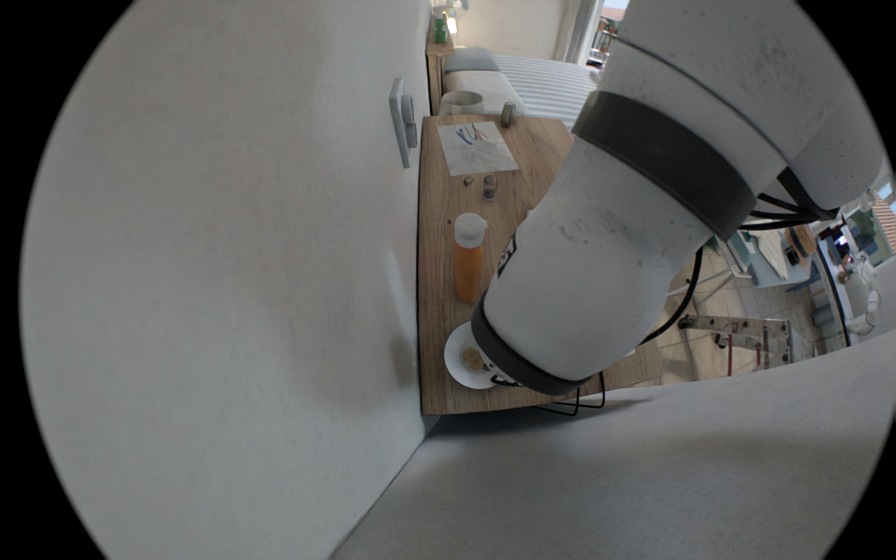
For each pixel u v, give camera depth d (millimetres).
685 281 1400
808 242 416
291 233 86
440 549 77
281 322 78
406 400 275
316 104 91
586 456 182
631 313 74
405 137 302
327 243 119
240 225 57
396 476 186
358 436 131
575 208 86
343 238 140
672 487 84
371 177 193
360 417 140
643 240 75
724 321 904
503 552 72
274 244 75
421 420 356
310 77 79
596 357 89
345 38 101
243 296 59
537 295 88
